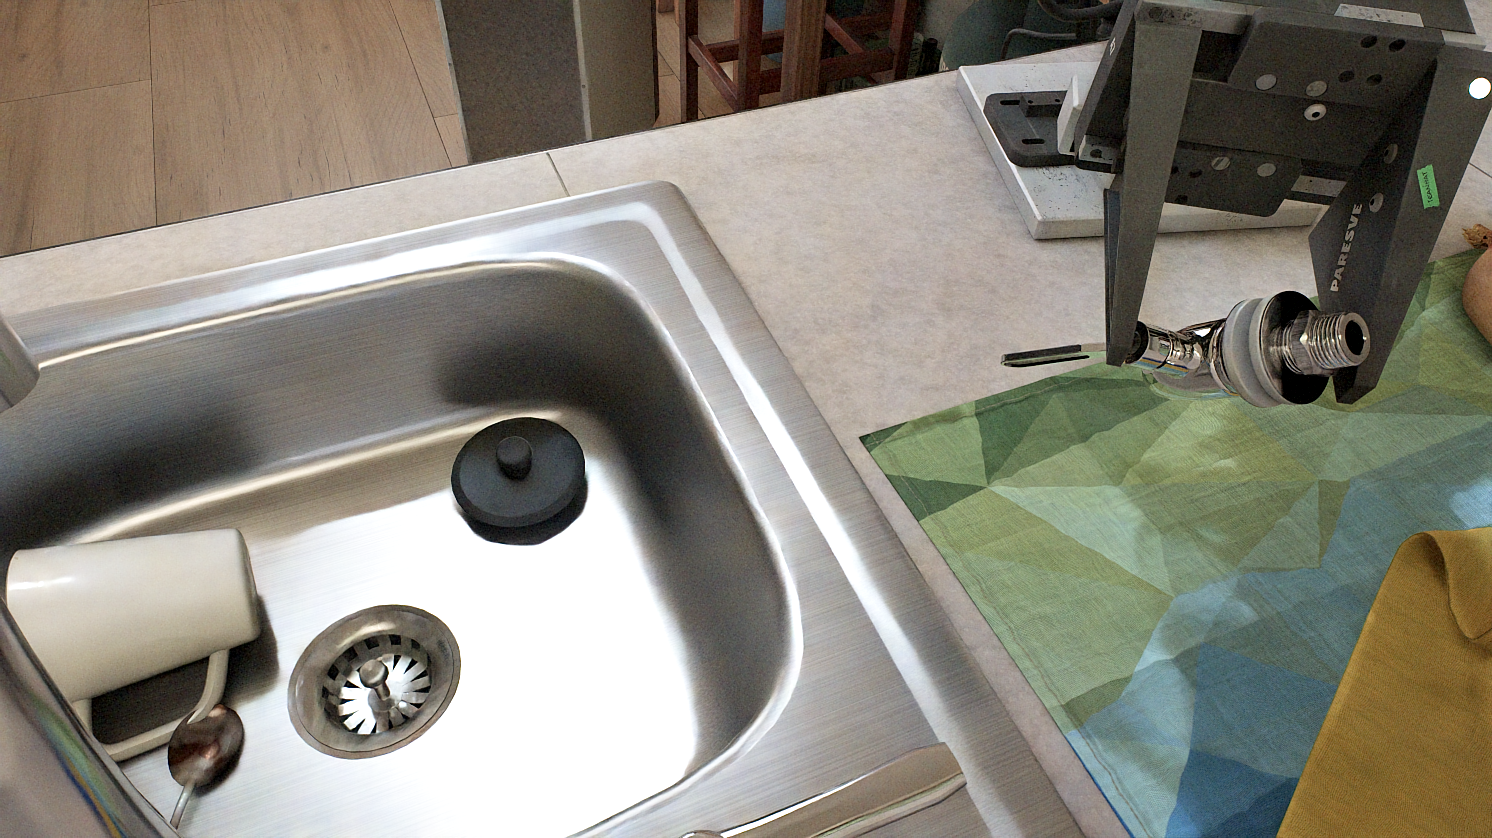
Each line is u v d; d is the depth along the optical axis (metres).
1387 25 0.286
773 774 0.380
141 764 0.501
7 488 0.540
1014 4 1.681
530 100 1.768
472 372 0.628
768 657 0.443
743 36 1.811
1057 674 0.413
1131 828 0.372
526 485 0.606
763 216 0.622
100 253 0.579
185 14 2.594
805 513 0.464
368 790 0.497
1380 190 0.303
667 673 0.541
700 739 0.514
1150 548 0.458
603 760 0.509
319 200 0.620
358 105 2.322
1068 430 0.506
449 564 0.588
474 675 0.541
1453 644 0.426
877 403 0.516
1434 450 0.504
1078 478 0.485
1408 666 0.418
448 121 2.288
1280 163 0.325
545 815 0.490
